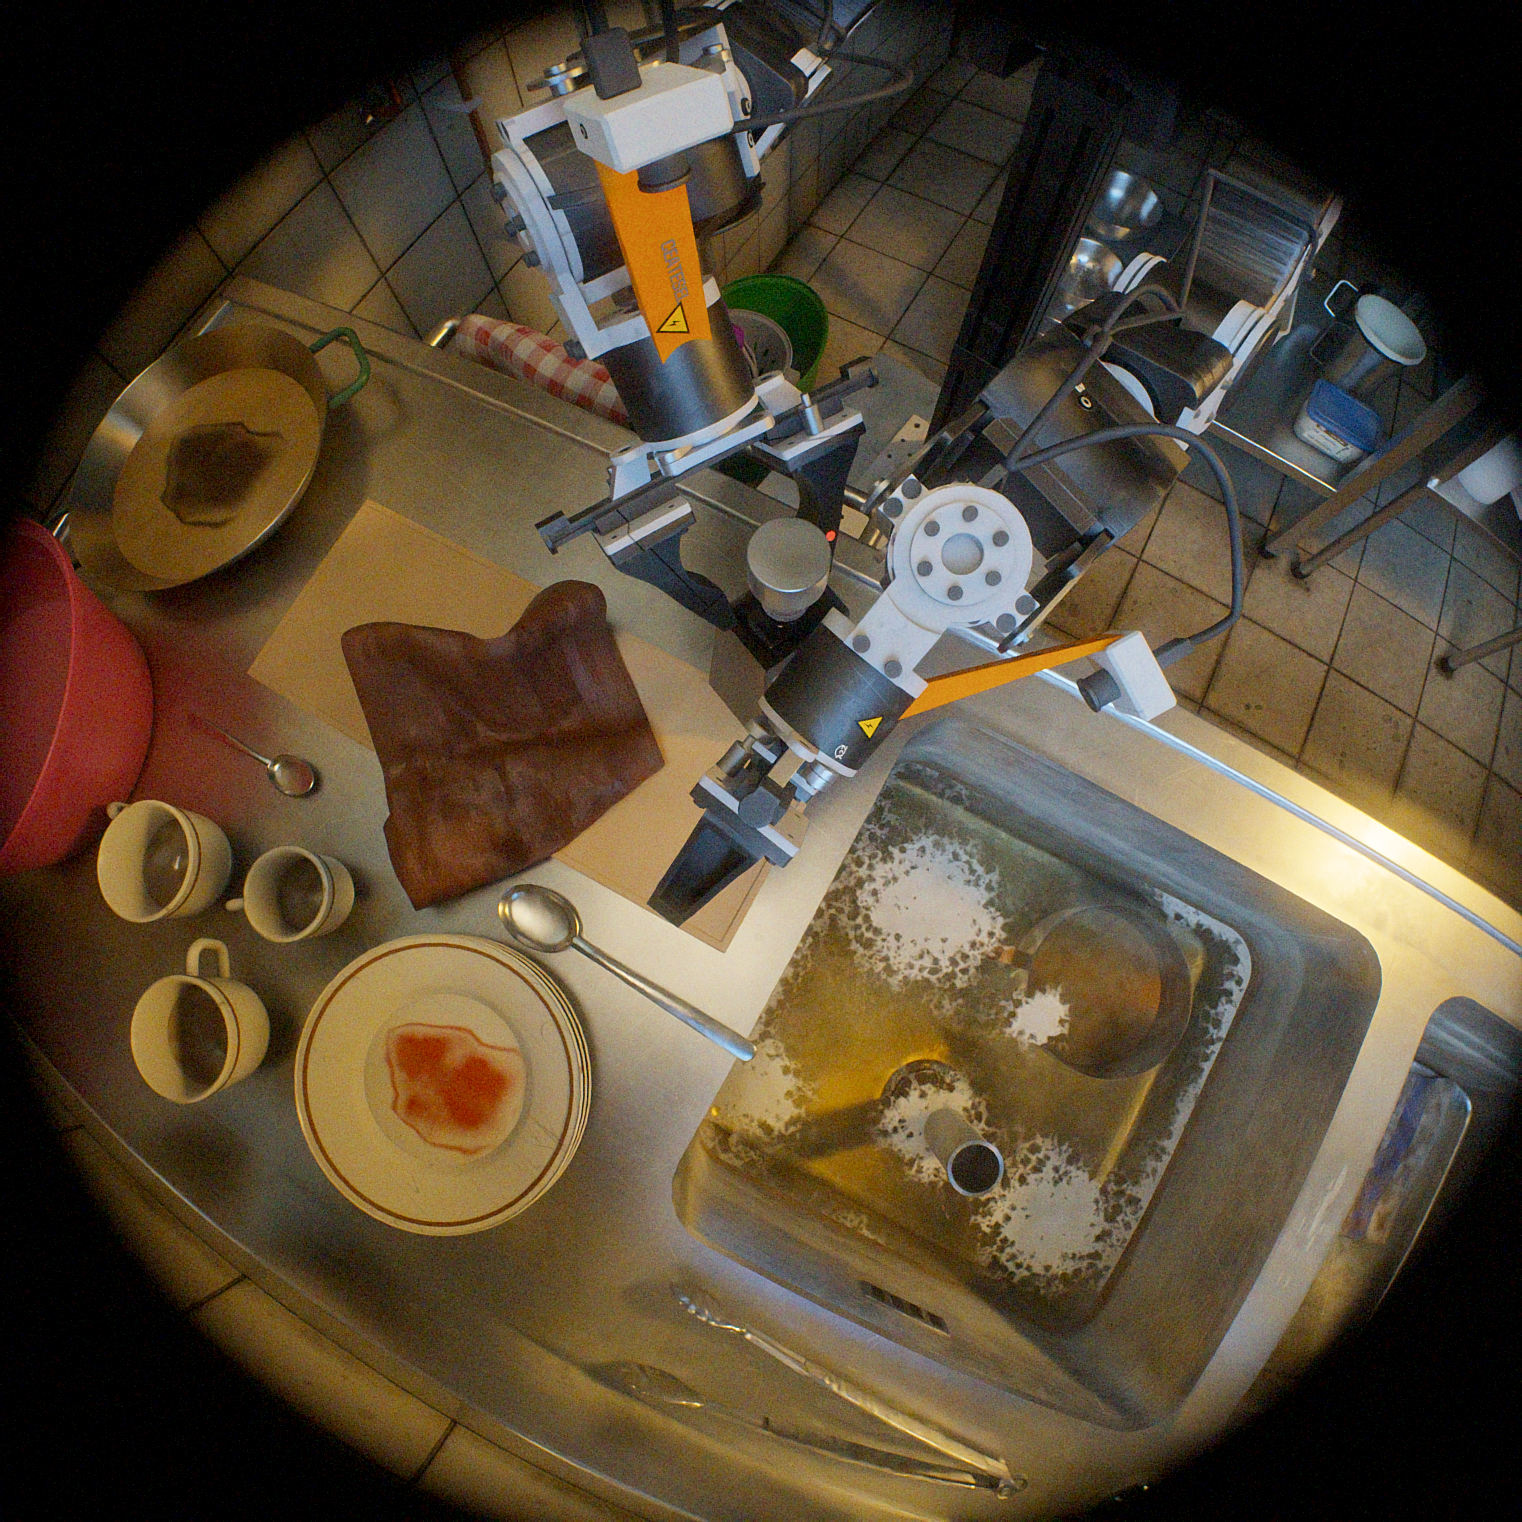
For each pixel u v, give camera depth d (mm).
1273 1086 519
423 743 460
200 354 535
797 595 325
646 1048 454
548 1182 406
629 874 473
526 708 463
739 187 293
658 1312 422
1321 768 1416
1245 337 337
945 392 734
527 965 436
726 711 495
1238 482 1544
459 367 544
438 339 588
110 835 417
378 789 485
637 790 484
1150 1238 552
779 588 321
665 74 166
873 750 309
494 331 580
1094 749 494
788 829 270
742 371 287
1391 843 476
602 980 462
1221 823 485
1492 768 1420
